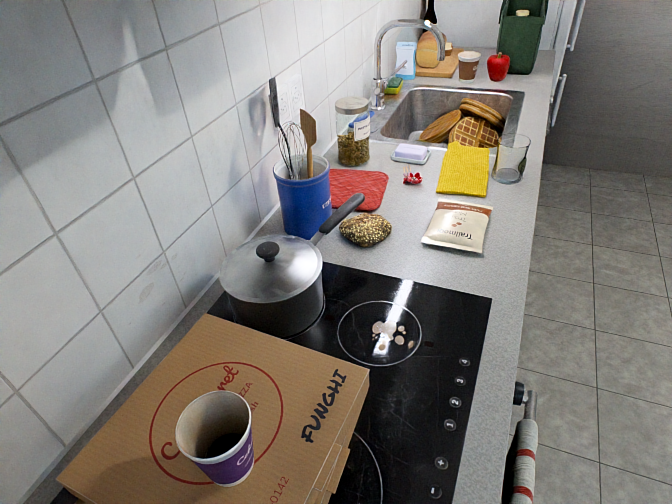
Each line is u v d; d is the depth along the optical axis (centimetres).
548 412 163.7
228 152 92.1
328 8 121.5
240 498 53.1
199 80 80.0
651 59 243.2
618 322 193.1
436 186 118.6
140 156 70.8
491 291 88.0
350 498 59.8
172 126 76.0
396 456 63.7
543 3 179.6
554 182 280.2
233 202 97.3
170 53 72.5
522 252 96.2
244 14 88.3
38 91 54.2
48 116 55.9
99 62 61.0
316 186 96.2
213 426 55.7
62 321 63.5
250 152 99.7
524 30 166.2
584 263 222.5
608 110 266.0
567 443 154.5
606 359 179.3
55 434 66.1
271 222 110.9
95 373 70.9
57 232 60.1
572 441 154.9
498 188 115.9
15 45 50.8
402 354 77.2
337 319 84.3
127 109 66.8
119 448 58.9
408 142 138.5
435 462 62.6
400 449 64.4
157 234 77.7
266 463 56.1
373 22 155.4
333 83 134.1
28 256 57.0
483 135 156.1
